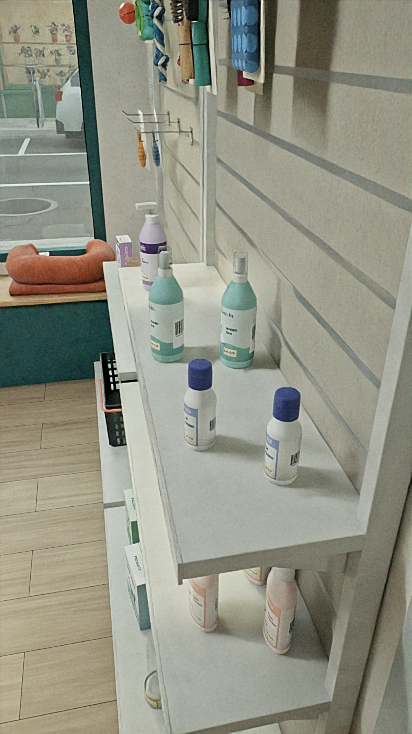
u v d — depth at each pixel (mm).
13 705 1404
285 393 678
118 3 2391
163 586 997
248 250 1118
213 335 1099
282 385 941
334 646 790
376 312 627
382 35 561
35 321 2567
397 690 701
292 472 718
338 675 794
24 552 1825
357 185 641
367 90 600
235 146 1139
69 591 1697
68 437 2358
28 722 1369
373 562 685
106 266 2362
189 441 782
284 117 851
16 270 2485
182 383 943
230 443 803
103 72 2505
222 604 967
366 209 627
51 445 2310
